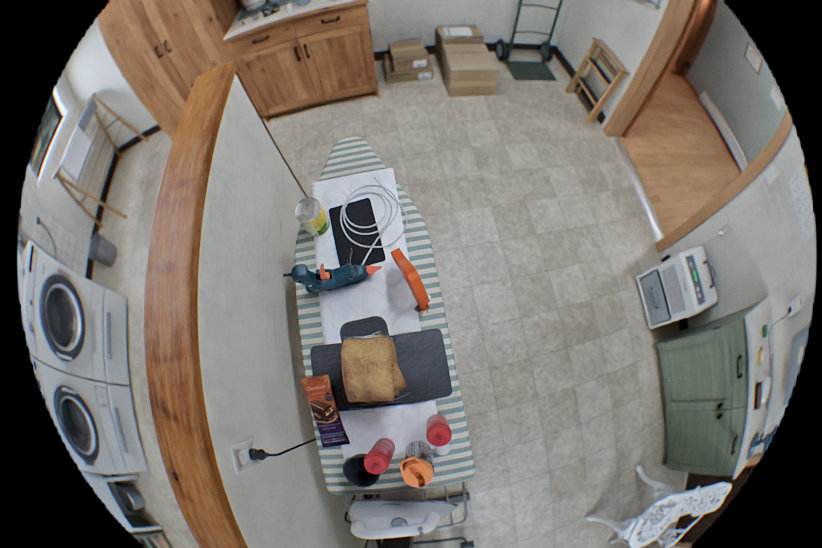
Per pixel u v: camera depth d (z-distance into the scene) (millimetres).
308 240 930
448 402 774
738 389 774
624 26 1439
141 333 1683
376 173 998
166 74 1447
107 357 1349
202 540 316
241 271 760
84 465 494
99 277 1832
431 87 2302
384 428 750
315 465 901
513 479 1406
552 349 1646
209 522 342
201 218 578
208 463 395
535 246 1849
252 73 1745
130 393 1487
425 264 899
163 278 509
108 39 790
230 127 756
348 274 820
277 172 1141
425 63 2195
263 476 573
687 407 1178
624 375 1566
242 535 374
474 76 2071
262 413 687
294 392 931
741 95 1625
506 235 1875
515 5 1991
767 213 768
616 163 2059
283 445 737
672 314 1379
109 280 1821
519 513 1323
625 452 1395
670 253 1695
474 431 1514
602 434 1456
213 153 642
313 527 684
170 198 571
